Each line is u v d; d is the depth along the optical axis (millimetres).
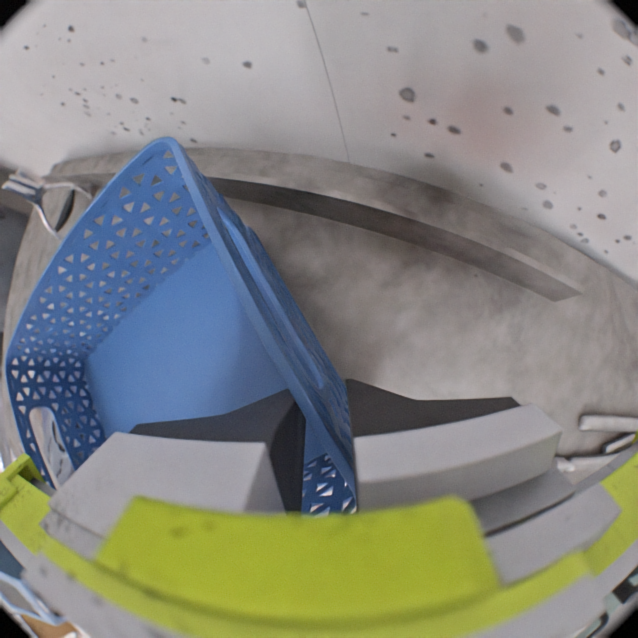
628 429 121
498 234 174
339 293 200
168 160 127
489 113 115
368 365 191
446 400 61
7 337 352
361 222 191
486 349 175
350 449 93
